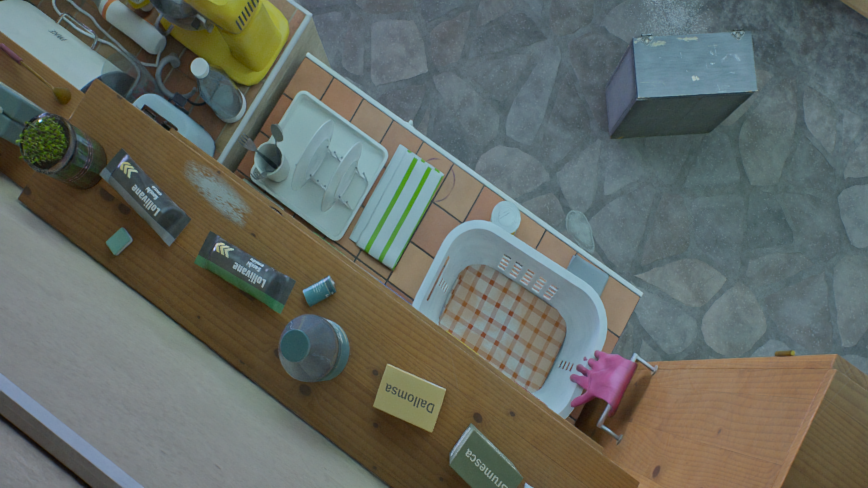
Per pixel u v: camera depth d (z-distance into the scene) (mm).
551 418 1185
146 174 1210
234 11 1716
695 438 1167
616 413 1727
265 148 1963
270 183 2031
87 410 610
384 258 1989
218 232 1226
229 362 1216
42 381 601
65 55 1900
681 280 2883
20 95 1272
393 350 1200
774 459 887
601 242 2903
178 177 1239
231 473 710
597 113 2974
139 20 2003
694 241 2905
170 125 1818
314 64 2082
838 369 881
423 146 2049
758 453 935
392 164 2038
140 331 989
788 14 3033
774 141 2959
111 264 1219
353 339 1202
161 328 1094
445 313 1964
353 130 2041
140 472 568
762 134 2963
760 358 1096
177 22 1881
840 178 2940
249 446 839
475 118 2972
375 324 1205
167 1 1976
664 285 2880
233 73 1999
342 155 2041
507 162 2947
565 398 1766
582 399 1670
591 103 2980
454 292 1978
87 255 1222
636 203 2925
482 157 2950
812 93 2986
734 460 991
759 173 2941
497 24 3027
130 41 2049
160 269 1218
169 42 2049
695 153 2954
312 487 864
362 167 2037
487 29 3025
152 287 1213
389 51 3010
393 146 2050
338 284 1214
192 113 2021
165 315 1208
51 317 773
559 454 1177
